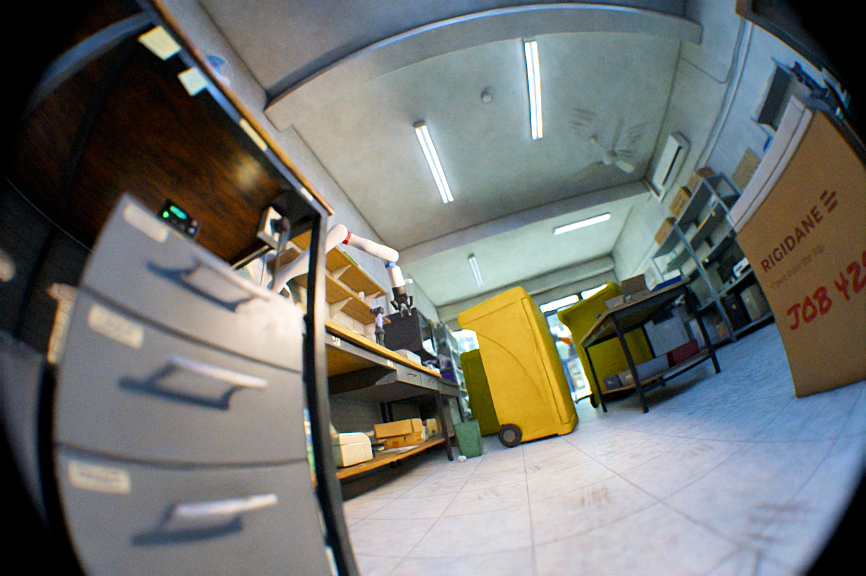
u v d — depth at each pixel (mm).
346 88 1675
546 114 2461
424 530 605
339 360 1326
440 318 6398
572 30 1366
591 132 2703
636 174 3432
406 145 2612
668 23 1033
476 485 1033
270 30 1163
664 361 1408
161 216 319
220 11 787
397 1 1260
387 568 387
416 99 2151
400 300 1464
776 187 257
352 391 1539
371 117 2225
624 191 3561
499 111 2395
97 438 82
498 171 3167
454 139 2651
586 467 810
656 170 2911
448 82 2038
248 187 540
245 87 1366
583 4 1222
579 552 306
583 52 1748
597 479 645
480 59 1851
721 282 2386
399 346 2854
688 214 2493
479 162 2996
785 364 455
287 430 366
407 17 1408
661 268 3845
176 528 118
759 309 1511
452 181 3201
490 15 1289
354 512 831
